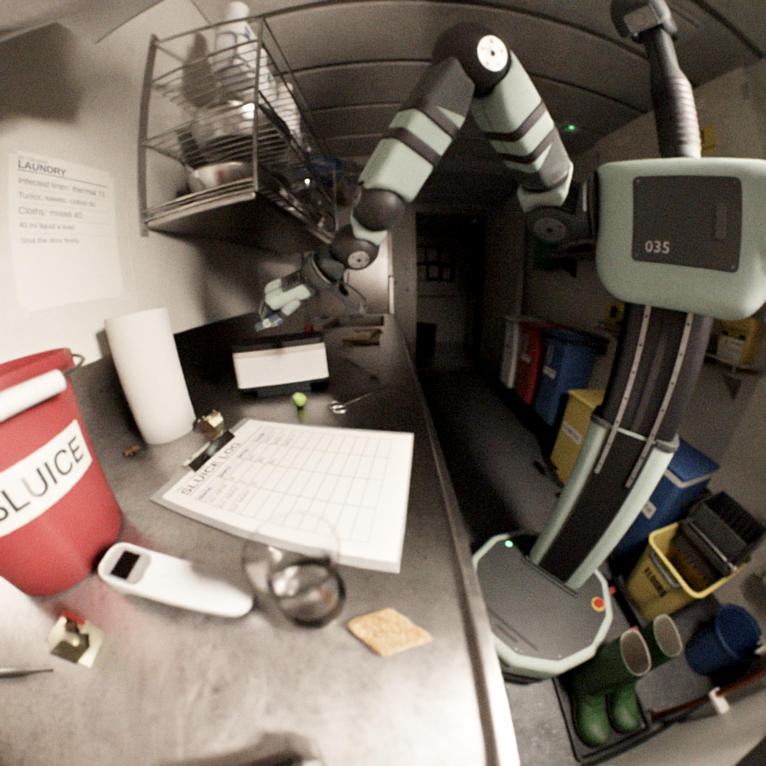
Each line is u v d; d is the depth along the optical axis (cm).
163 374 35.6
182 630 12.3
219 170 41.5
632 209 22.7
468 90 18.4
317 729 7.6
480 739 6.4
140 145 33.3
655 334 34.8
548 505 115.7
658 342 34.4
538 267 177.9
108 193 30.3
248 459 33.6
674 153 16.7
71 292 27.5
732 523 38.6
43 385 11.1
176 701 7.3
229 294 78.4
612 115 66.7
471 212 259.1
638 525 67.3
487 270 273.4
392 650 12.4
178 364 39.6
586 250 111.0
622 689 27.7
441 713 8.4
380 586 17.7
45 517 11.0
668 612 37.4
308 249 110.4
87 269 29.9
